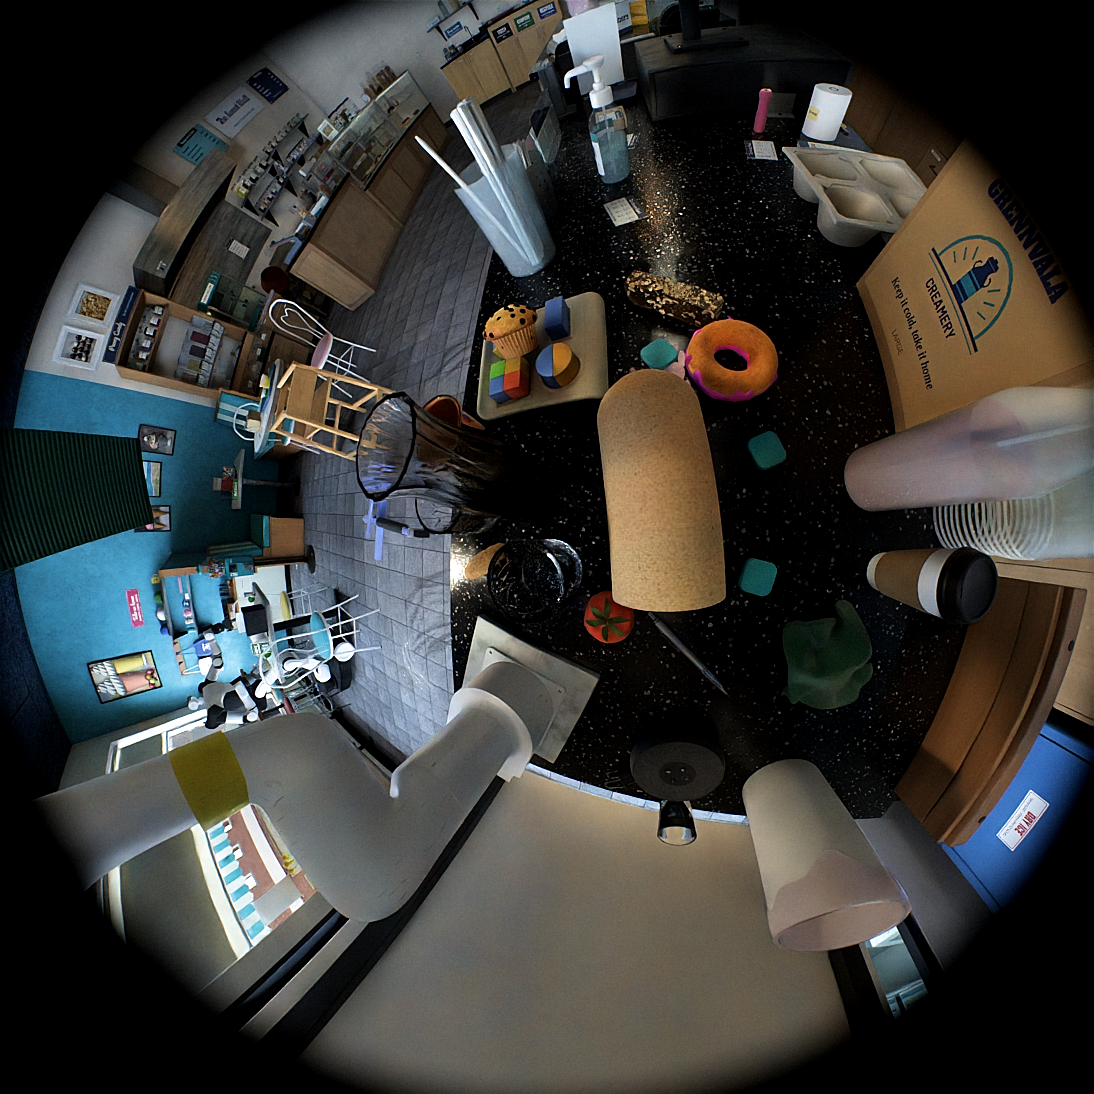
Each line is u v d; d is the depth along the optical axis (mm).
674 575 158
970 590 64
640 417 164
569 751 307
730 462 221
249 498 2306
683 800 215
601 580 280
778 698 205
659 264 221
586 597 288
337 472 1926
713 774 204
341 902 54
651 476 163
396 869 81
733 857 192
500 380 278
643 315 238
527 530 312
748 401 207
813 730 185
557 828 273
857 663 138
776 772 187
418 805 124
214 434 1732
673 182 186
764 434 199
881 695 152
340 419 1859
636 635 267
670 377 159
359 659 1946
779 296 173
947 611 76
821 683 157
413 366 1470
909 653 140
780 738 201
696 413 161
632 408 167
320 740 116
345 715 2327
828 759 173
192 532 1646
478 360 330
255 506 2399
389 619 1664
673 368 233
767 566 206
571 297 252
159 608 1228
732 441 218
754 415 206
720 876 171
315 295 2138
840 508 177
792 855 100
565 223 260
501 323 216
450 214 1357
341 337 2025
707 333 186
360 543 1772
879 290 103
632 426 168
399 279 1598
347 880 63
